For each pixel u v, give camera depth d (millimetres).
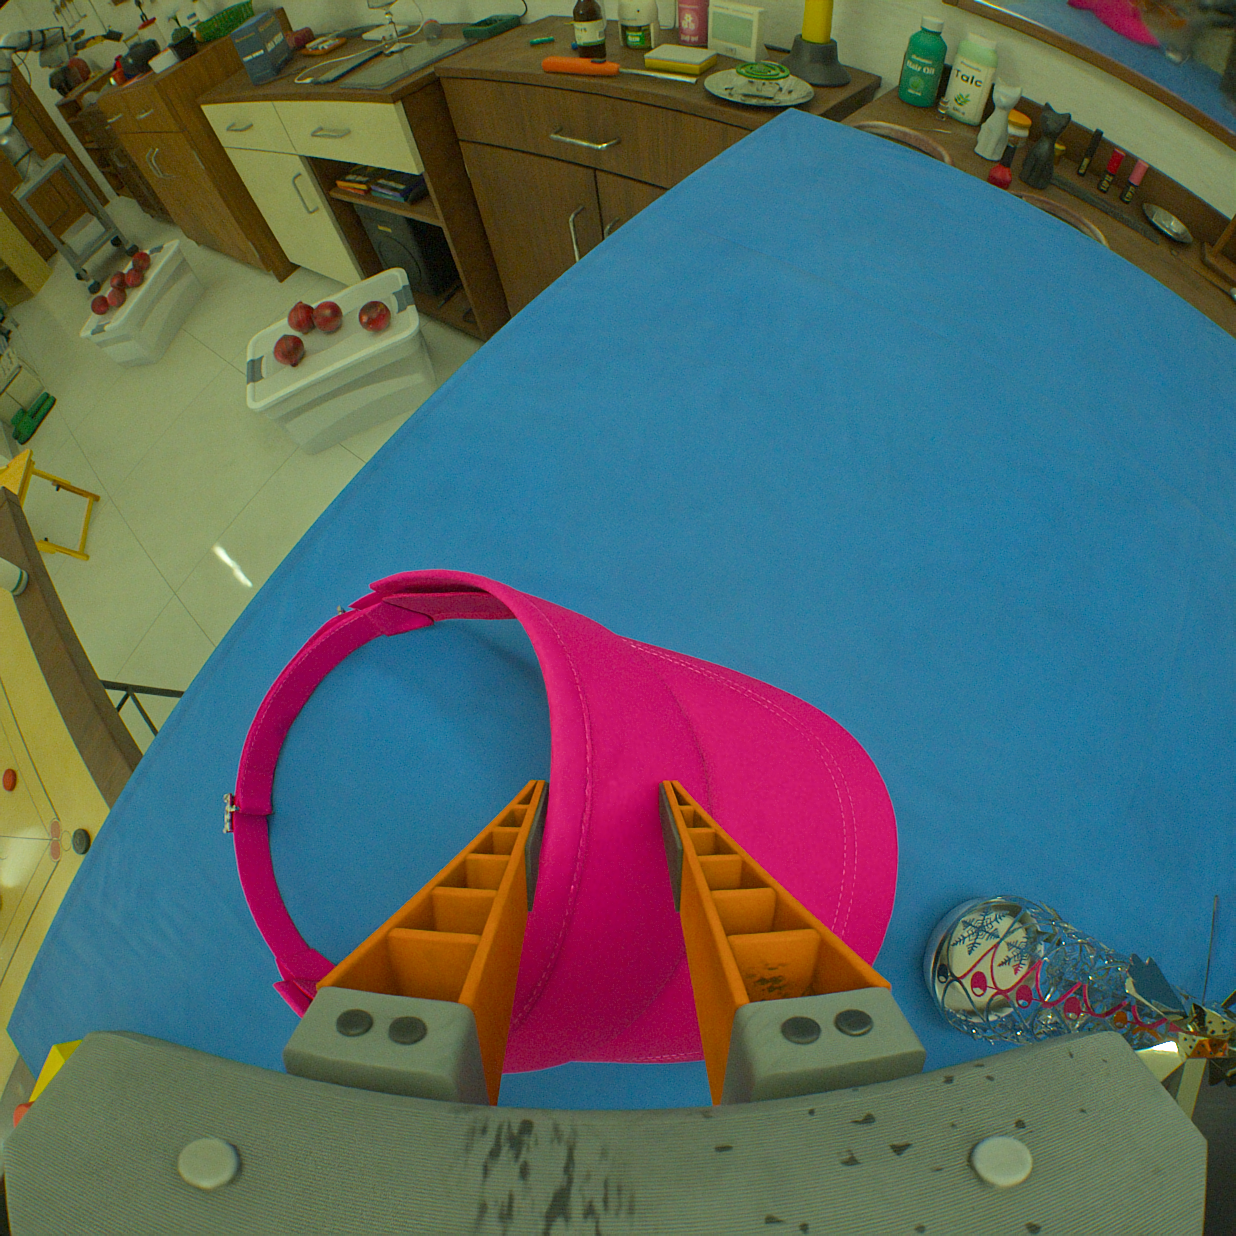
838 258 342
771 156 393
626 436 301
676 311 331
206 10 1050
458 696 261
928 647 252
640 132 713
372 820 245
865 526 274
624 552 279
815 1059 53
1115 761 225
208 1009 215
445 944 77
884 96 617
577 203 920
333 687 267
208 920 231
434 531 291
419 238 1315
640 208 853
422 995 78
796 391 304
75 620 1365
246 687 271
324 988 62
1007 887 213
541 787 153
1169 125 414
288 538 1371
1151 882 203
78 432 1662
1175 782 217
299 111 924
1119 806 218
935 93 581
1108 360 304
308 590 286
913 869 221
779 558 272
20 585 603
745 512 281
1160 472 274
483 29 818
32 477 1625
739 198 372
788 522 278
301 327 1254
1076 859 213
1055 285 330
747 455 292
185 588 1355
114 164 1839
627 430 303
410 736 257
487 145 899
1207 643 237
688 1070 201
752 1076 53
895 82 645
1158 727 227
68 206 2333
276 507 1409
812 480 285
